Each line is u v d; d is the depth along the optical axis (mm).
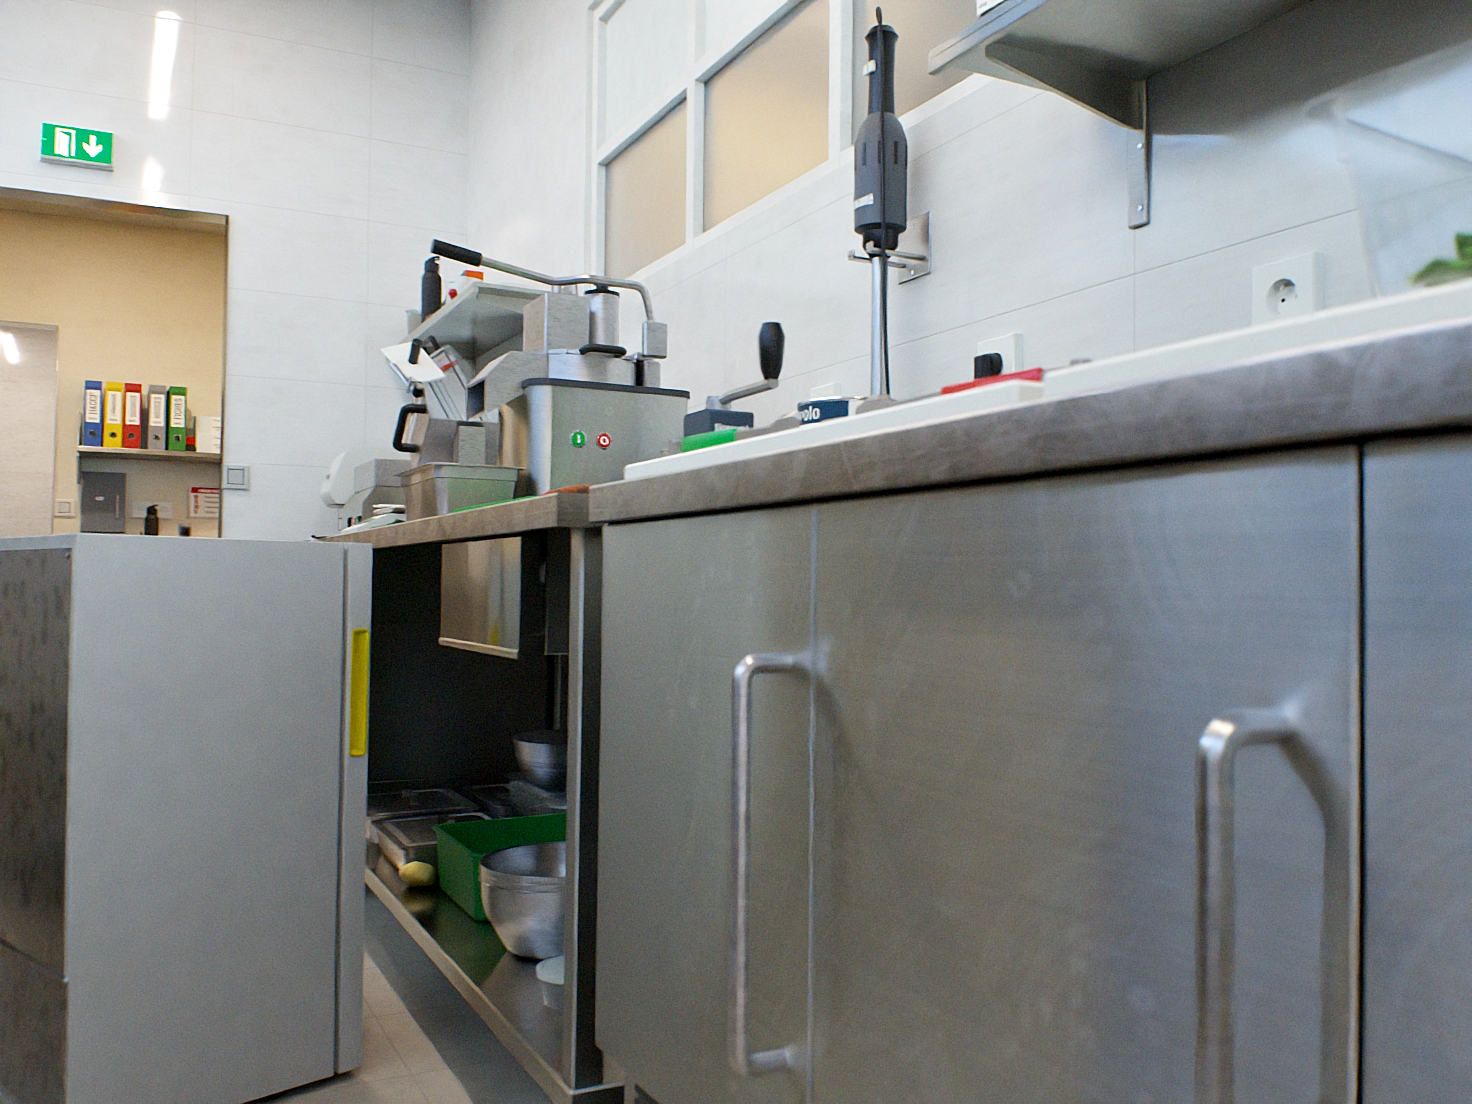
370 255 4470
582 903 1465
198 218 4272
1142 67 1542
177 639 1774
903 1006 817
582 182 3497
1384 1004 510
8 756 1838
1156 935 623
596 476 2277
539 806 2977
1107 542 658
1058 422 673
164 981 1754
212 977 1806
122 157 4095
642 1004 1208
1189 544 609
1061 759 687
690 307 2825
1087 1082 664
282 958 1888
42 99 3985
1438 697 493
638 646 1238
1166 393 605
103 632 1698
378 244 4484
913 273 2027
